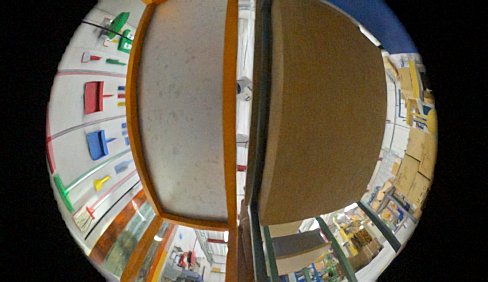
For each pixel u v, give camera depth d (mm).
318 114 292
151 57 273
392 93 2436
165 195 401
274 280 210
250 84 760
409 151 316
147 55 269
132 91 276
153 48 265
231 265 237
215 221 435
